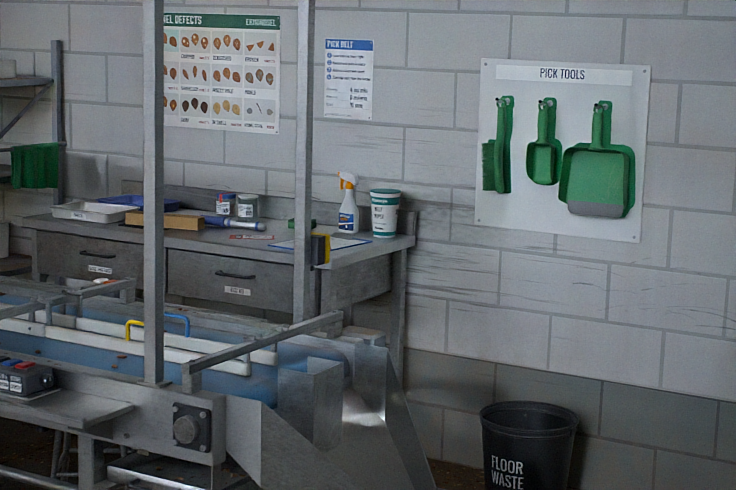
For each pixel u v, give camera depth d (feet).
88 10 17.913
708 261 14.070
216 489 8.487
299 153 9.907
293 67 16.373
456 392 15.855
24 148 17.529
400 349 15.866
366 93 15.888
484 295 15.477
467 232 15.475
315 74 16.225
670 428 14.552
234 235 15.321
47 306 10.012
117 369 9.254
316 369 9.294
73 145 18.392
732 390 14.138
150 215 8.389
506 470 14.321
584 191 14.485
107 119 18.014
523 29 14.764
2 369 8.794
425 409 16.109
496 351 15.503
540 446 14.162
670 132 14.083
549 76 14.642
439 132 15.475
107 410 8.493
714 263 14.041
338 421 9.204
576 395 15.068
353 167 16.138
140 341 10.056
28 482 12.412
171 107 17.409
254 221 15.769
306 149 9.879
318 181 16.426
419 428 16.190
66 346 9.847
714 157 13.884
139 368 9.295
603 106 14.183
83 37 18.024
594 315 14.819
